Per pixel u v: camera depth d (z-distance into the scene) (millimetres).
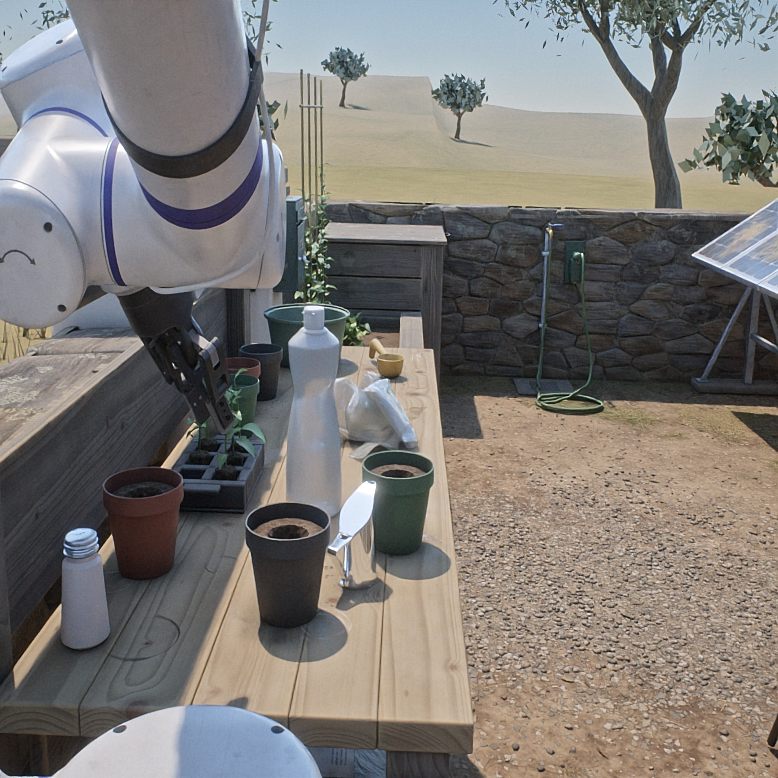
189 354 902
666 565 3460
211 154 559
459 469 4398
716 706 2618
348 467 1585
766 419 5327
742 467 4533
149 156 552
